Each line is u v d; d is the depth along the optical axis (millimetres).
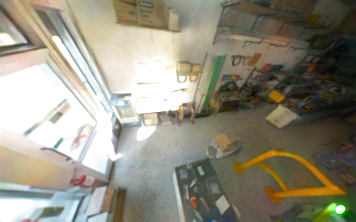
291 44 2295
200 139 2660
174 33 1809
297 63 3444
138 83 2290
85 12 1351
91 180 1167
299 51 3051
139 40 1738
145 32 1683
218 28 1903
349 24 2545
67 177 995
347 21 2570
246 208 1653
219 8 1734
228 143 1924
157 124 2912
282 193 1662
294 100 5108
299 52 3083
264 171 2168
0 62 639
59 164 934
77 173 1030
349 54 3343
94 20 1425
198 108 3005
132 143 2359
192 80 2687
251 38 1910
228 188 1849
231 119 3473
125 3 1236
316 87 4857
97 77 1863
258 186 1928
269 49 2593
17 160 661
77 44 1469
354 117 4077
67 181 990
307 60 3273
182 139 2599
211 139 2698
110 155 1941
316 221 1122
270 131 3200
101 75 1921
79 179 1035
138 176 1848
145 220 1432
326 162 2442
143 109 2274
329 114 3947
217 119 3392
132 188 1701
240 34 1837
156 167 2001
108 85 2144
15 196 695
